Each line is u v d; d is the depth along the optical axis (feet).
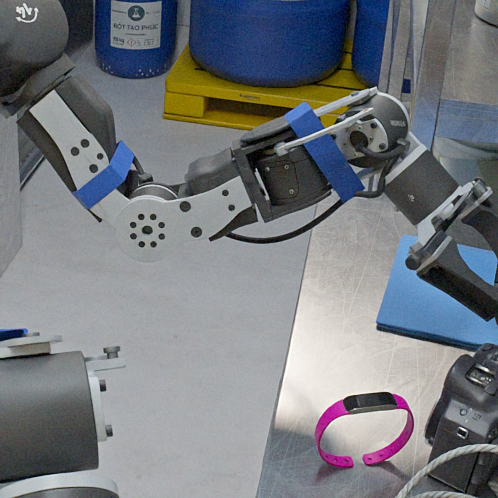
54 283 7.887
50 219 8.812
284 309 7.713
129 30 11.548
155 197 2.690
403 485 2.337
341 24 10.738
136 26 11.525
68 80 2.692
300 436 2.507
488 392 2.296
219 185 2.681
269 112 11.194
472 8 4.774
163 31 11.713
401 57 6.585
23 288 7.792
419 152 2.671
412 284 3.151
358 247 3.403
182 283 7.992
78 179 2.693
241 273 8.167
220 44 10.566
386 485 2.337
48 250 8.337
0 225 7.758
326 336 2.923
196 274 8.124
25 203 9.047
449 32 3.443
